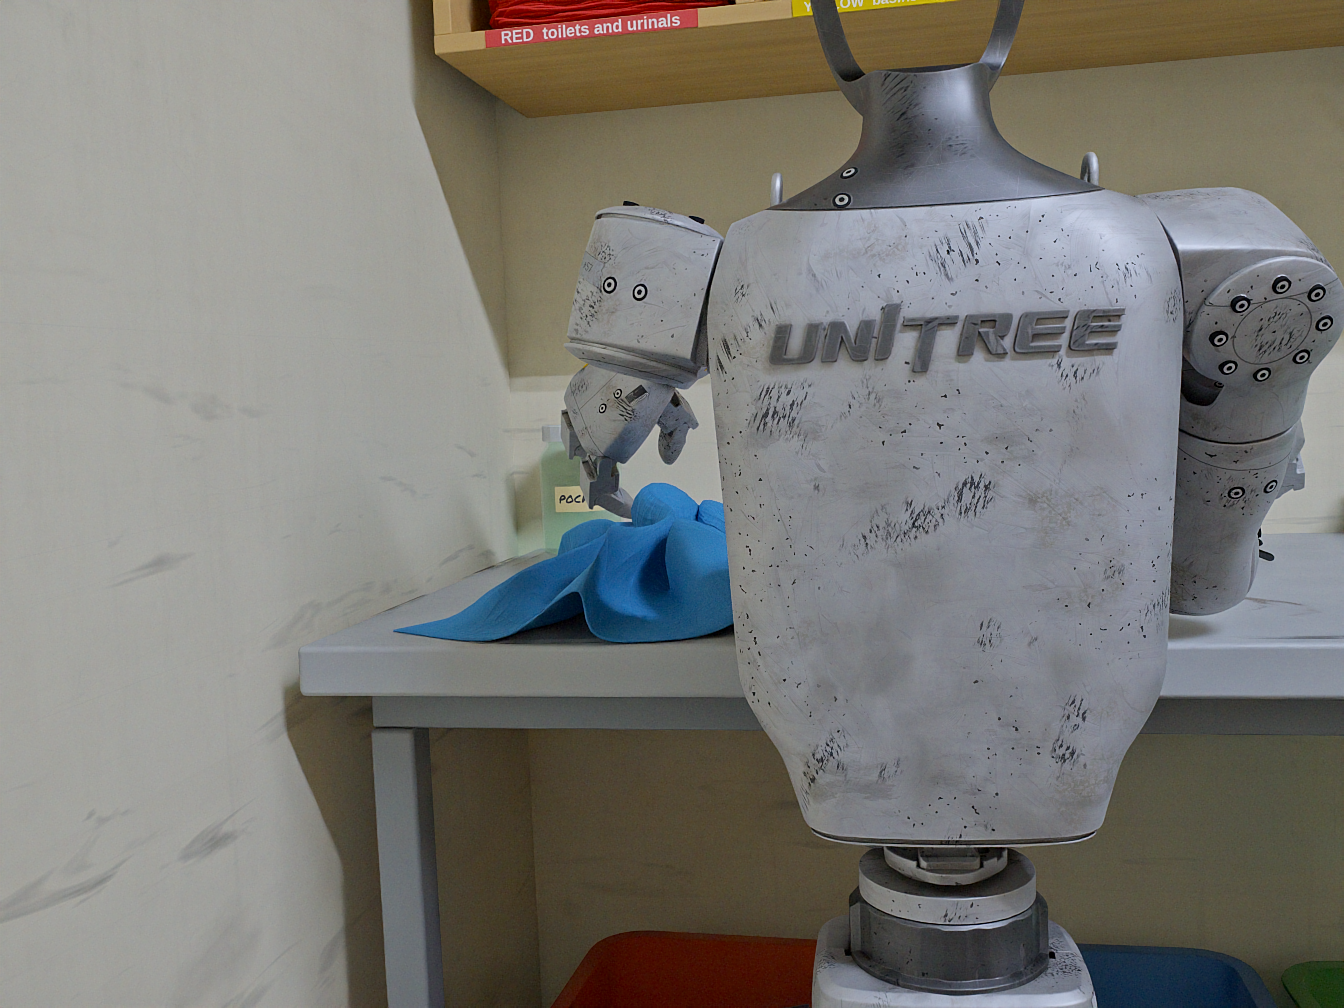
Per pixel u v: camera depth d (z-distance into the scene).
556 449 1.264
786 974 1.188
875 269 0.549
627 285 0.605
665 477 1.284
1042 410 0.542
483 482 1.221
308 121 0.888
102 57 0.664
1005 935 0.595
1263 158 1.152
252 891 0.788
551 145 1.277
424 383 1.082
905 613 0.561
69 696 0.625
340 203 0.934
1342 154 1.140
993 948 0.593
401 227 1.043
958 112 0.572
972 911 0.592
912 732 0.568
